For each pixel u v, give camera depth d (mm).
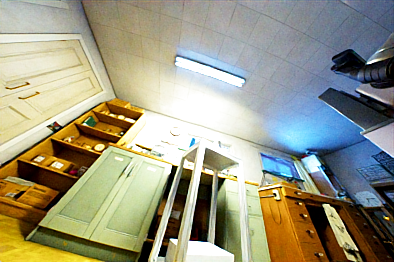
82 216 687
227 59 1393
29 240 554
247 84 1602
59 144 1326
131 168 1005
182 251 367
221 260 461
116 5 1124
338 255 1147
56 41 1071
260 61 1327
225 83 1664
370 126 380
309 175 2213
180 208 1310
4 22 736
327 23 930
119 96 2286
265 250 810
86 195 773
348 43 996
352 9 825
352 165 1963
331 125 1816
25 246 505
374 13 809
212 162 1036
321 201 1244
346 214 1211
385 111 382
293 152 2663
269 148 2677
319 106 1600
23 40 851
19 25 808
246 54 1301
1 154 934
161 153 1416
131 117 2098
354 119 433
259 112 1949
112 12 1180
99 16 1227
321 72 1255
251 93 1701
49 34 993
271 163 2263
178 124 2399
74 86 1417
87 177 848
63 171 1099
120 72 1822
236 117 2154
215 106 2050
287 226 997
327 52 1095
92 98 1743
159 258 515
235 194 1090
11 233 562
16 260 412
